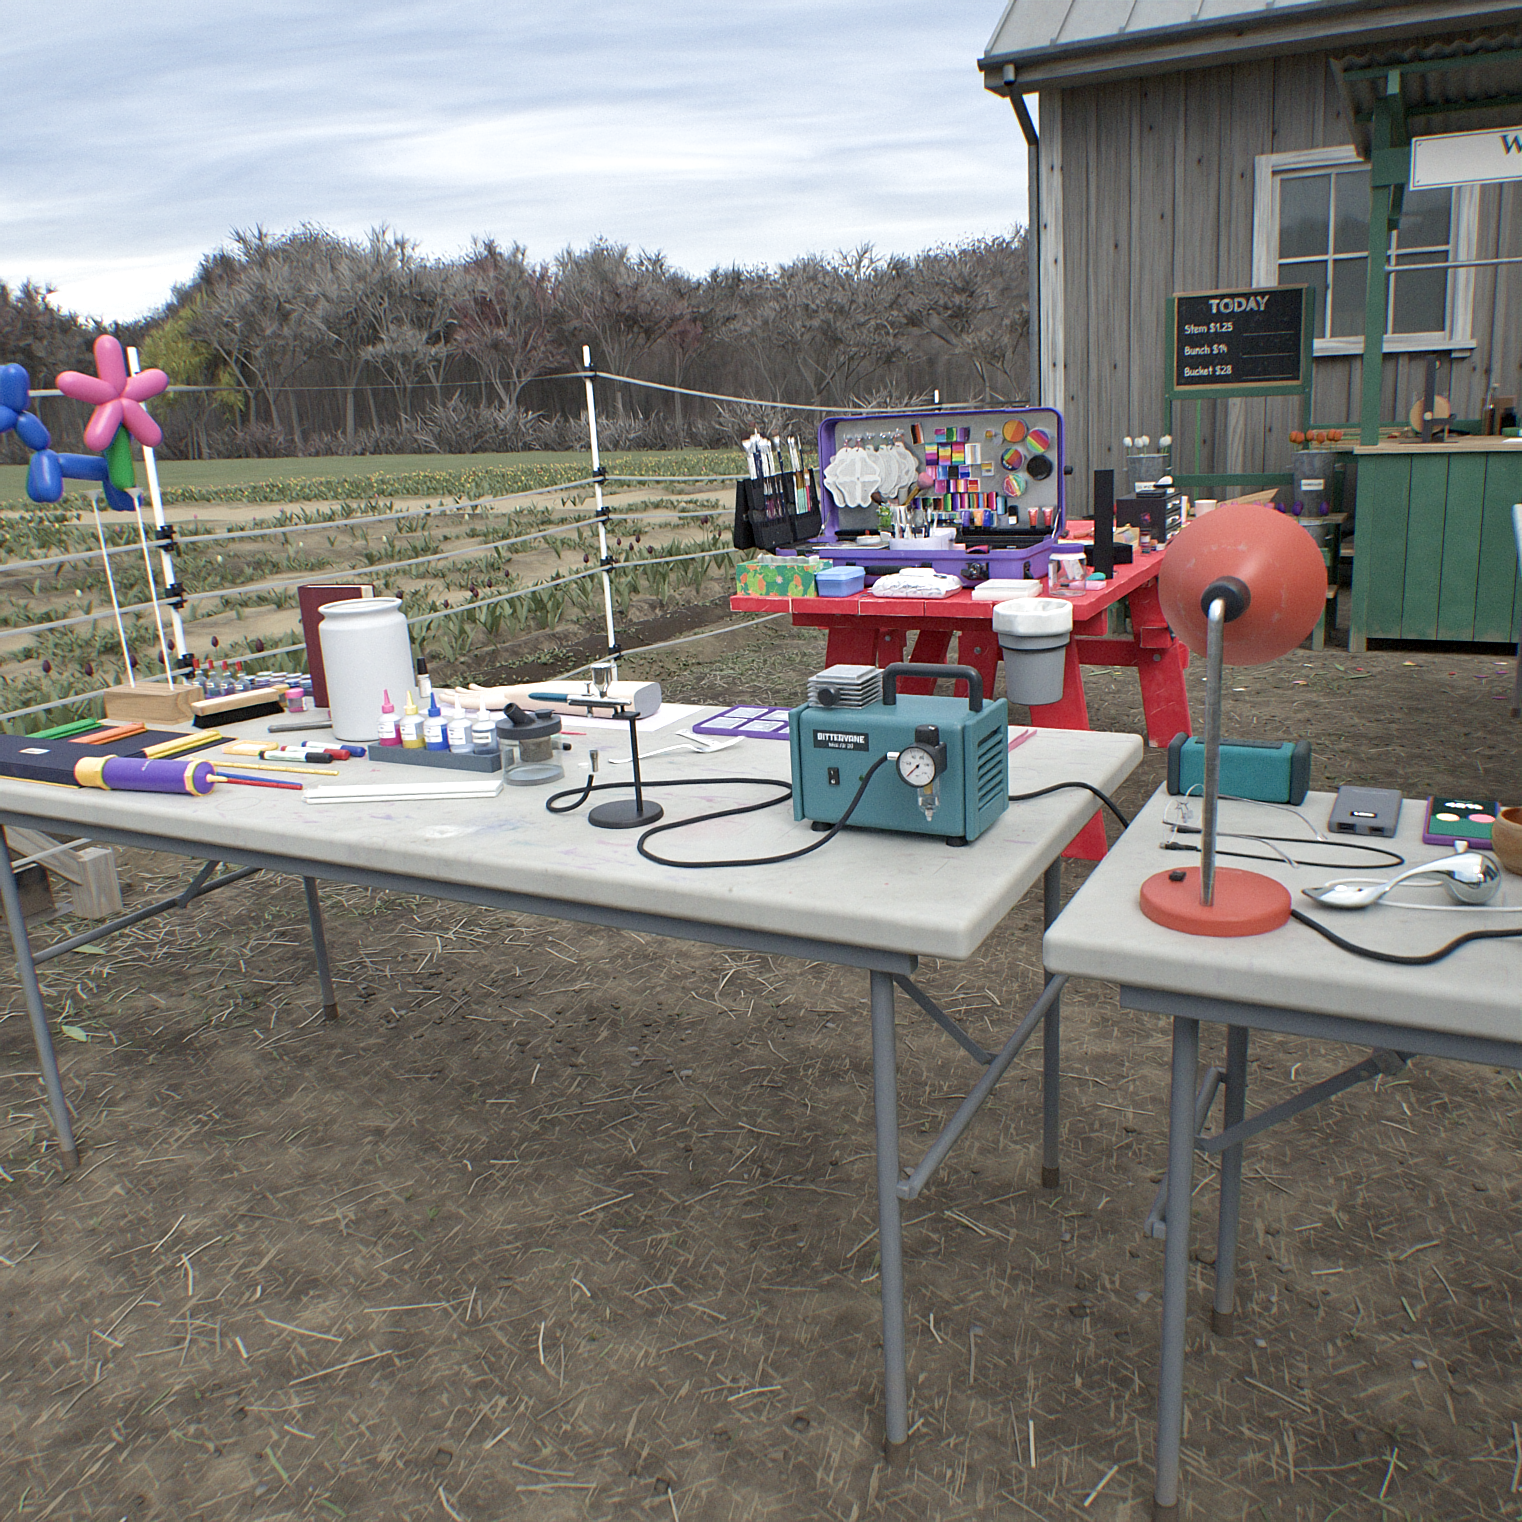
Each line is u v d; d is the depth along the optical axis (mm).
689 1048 2629
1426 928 1194
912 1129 2291
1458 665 5478
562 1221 2089
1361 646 5815
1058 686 2989
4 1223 2157
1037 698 2981
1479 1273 1825
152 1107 2513
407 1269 1989
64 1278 2005
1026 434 3522
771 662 6320
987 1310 1826
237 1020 2868
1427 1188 2025
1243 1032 1626
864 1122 2323
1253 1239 1936
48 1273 2019
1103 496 3315
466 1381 1748
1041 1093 2380
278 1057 2684
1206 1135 2213
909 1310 1836
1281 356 6196
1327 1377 1656
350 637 2090
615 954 3102
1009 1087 2408
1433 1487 1476
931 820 1482
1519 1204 1969
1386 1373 1655
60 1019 2913
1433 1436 1549
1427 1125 2194
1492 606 5526
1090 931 1236
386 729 1999
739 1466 1580
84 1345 1852
